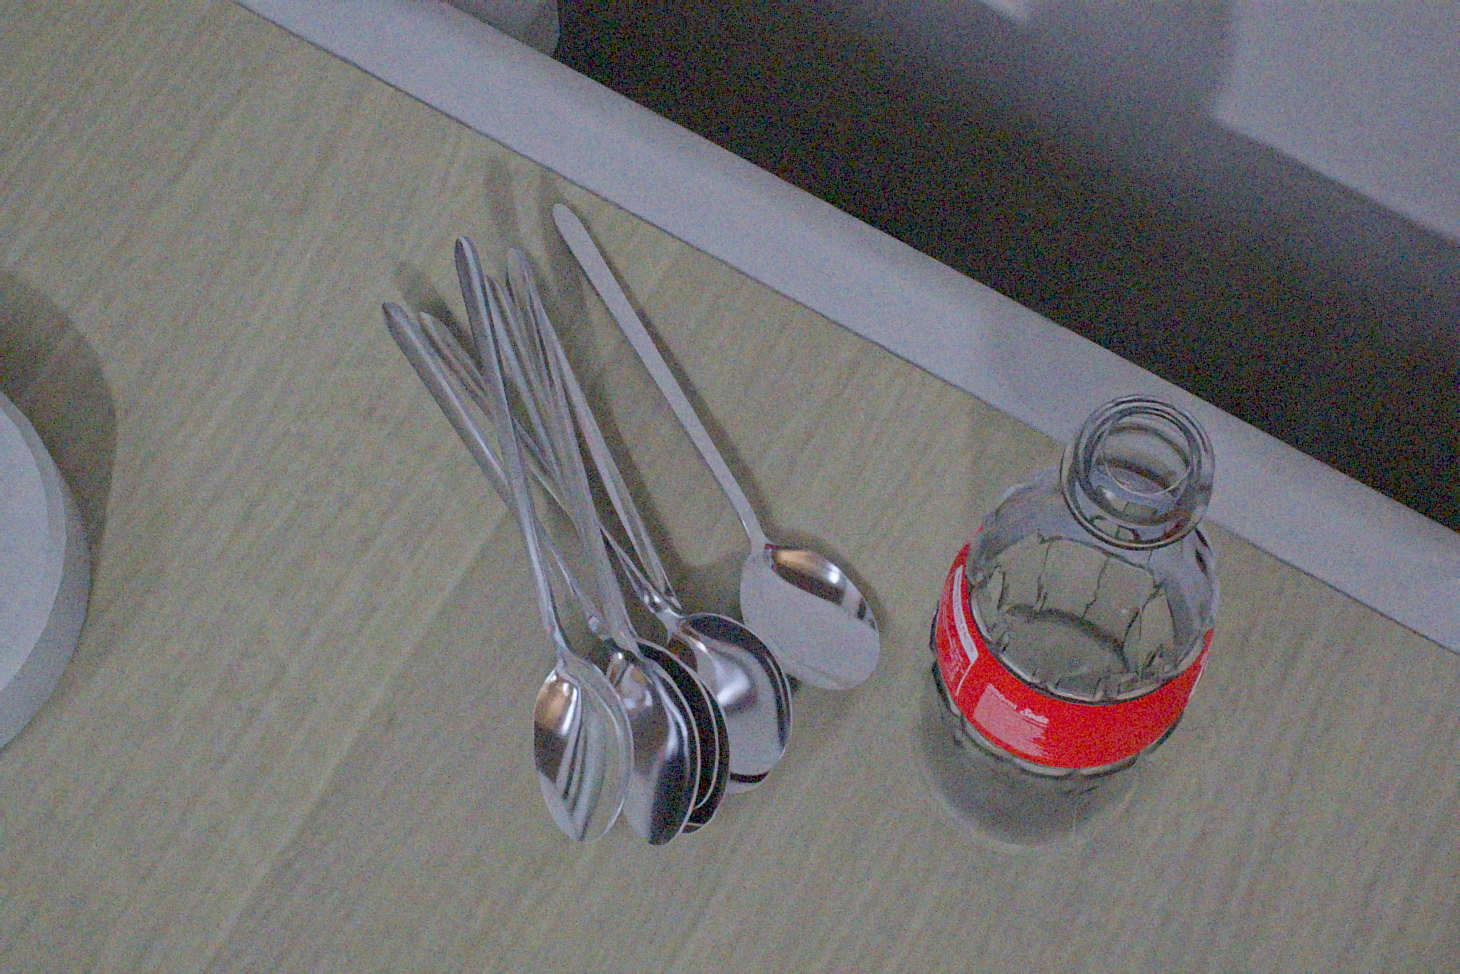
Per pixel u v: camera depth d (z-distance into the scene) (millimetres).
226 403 626
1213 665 604
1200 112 781
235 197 645
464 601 609
